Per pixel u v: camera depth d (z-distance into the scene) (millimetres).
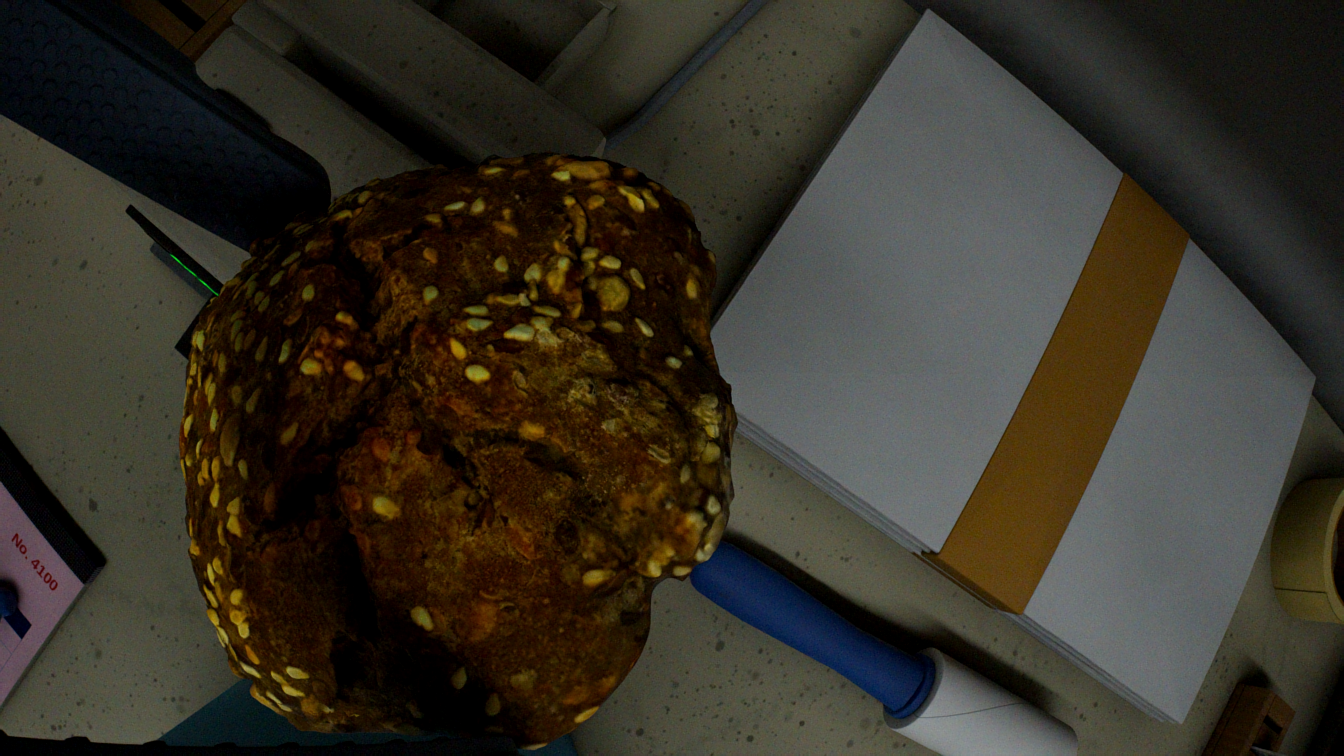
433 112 263
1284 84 319
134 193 248
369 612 112
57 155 346
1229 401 423
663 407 126
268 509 109
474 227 136
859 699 388
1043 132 419
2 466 314
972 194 404
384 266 125
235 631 112
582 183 147
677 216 153
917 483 377
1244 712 413
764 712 378
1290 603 438
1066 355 401
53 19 104
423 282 123
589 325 128
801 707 382
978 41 445
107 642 322
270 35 264
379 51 260
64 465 329
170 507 339
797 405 371
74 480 330
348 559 110
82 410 335
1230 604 406
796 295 378
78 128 122
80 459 332
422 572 109
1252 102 342
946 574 395
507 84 267
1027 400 393
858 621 393
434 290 121
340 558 110
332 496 109
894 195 395
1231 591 407
